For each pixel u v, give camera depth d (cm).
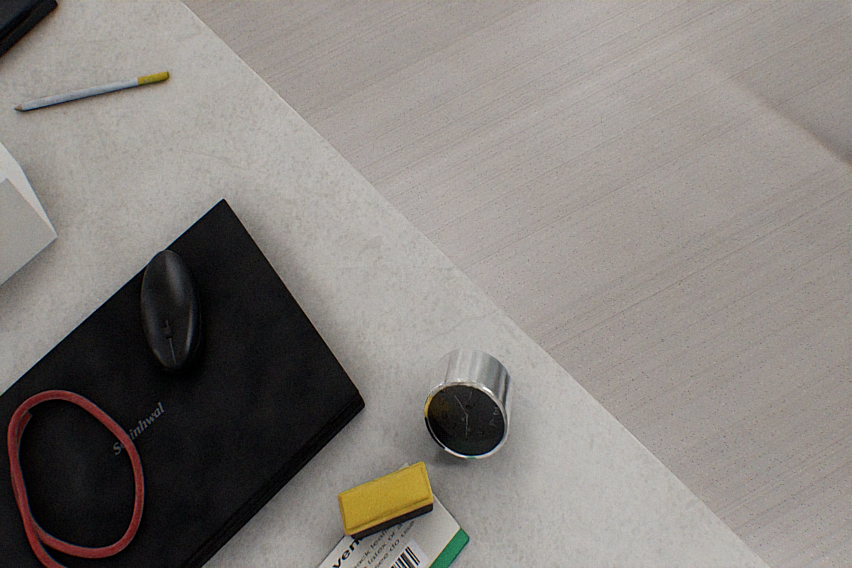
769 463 166.8
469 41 212.7
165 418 84.6
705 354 176.3
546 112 202.4
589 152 197.0
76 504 82.5
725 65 201.2
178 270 87.3
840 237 182.1
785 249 182.6
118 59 106.1
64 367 88.0
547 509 79.8
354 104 210.0
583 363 178.7
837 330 174.8
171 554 79.6
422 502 76.5
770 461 166.9
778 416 169.9
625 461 80.6
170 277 86.7
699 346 177.1
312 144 98.0
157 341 84.6
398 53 214.0
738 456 168.0
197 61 104.4
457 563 79.0
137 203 97.9
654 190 191.4
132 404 85.6
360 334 88.5
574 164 196.3
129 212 97.5
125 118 102.5
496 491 81.0
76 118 103.5
